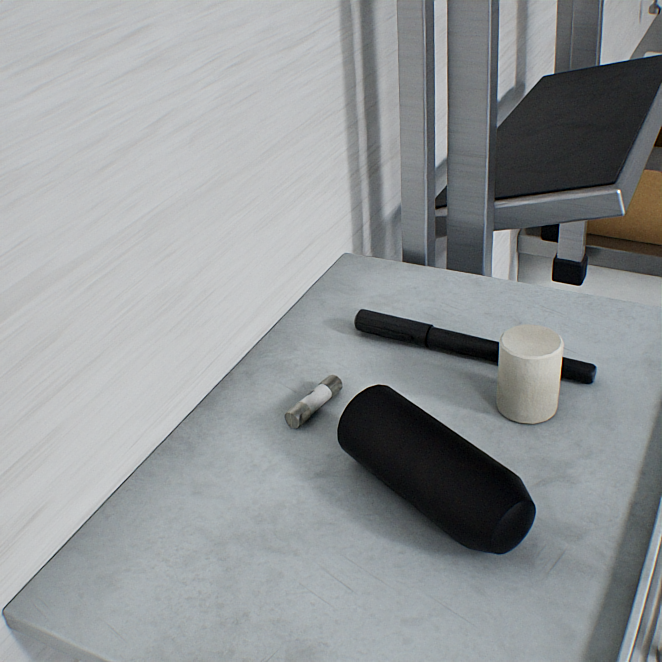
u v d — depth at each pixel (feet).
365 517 1.304
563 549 1.221
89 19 1.131
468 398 1.529
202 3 1.349
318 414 1.519
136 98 1.255
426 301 1.809
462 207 1.952
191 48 1.349
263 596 1.187
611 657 1.059
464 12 1.724
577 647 1.077
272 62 1.575
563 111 2.469
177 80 1.334
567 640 1.088
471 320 1.739
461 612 1.141
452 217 1.976
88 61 1.148
